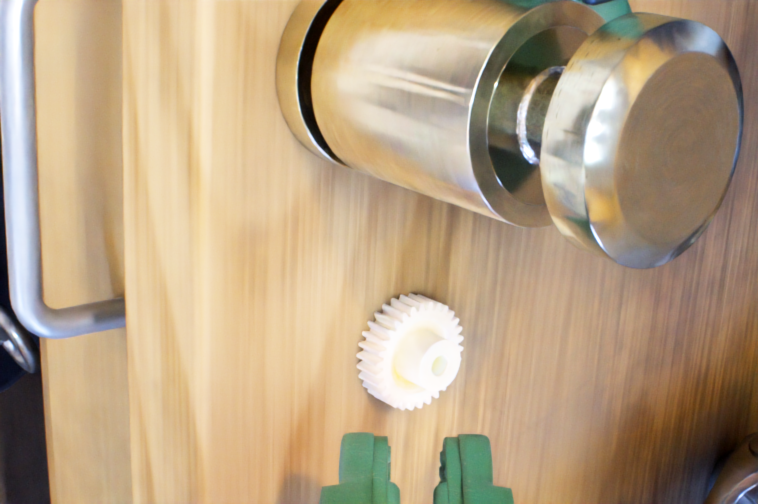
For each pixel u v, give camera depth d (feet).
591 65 0.739
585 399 1.378
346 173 1.022
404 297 1.110
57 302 1.426
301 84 0.924
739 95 0.823
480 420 1.256
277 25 0.923
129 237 1.018
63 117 1.320
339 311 1.067
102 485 1.443
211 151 0.919
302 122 0.939
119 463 1.395
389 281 1.100
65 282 1.399
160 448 1.057
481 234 1.167
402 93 0.838
